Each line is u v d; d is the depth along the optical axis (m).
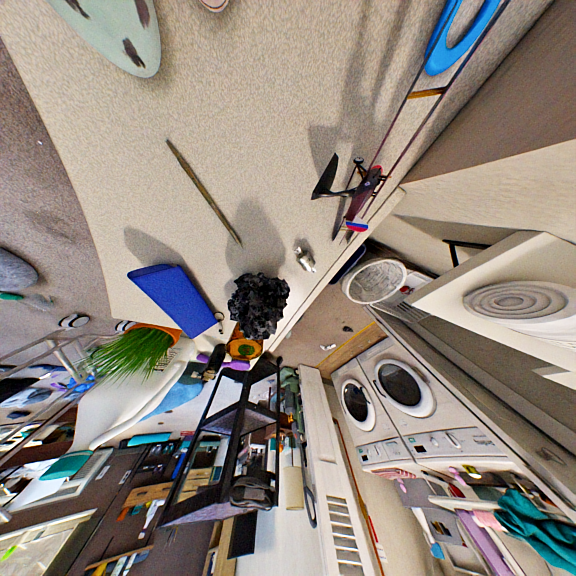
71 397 2.264
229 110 0.186
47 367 1.916
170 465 3.723
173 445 3.736
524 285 0.232
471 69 0.186
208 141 0.197
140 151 0.206
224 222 0.237
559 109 0.135
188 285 0.282
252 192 0.221
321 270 0.297
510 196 0.177
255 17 0.165
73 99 0.193
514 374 0.994
